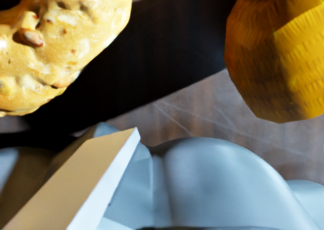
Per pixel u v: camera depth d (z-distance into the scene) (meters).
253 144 0.210
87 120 0.201
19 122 0.200
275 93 0.141
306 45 0.132
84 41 0.155
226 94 0.197
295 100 0.140
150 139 0.207
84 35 0.153
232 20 0.151
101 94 0.195
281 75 0.137
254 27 0.140
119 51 0.186
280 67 0.136
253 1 0.144
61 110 0.198
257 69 0.141
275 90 0.141
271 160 0.215
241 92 0.154
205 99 0.198
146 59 0.188
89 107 0.198
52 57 0.155
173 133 0.206
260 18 0.139
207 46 0.187
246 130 0.207
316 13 0.131
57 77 0.160
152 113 0.200
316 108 0.139
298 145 0.212
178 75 0.192
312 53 0.132
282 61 0.135
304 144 0.212
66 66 0.158
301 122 0.206
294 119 0.145
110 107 0.198
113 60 0.188
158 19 0.180
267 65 0.138
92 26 0.152
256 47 0.139
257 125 0.206
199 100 0.198
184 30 0.183
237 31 0.147
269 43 0.136
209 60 0.190
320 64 0.132
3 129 0.201
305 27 0.132
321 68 0.133
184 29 0.183
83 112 0.199
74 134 0.204
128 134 0.122
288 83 0.137
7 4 0.174
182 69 0.191
